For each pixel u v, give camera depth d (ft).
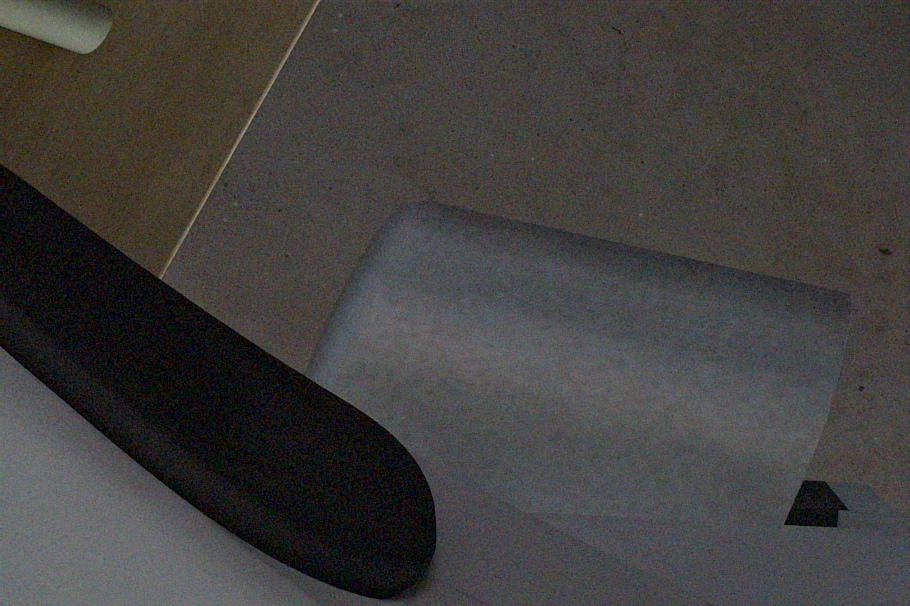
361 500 0.223
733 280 0.717
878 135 6.711
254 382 0.260
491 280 0.709
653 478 0.667
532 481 0.678
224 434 0.238
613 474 0.670
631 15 6.083
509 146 5.880
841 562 0.544
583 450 0.673
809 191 6.562
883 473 6.881
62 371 0.207
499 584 0.233
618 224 6.134
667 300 0.702
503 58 5.838
